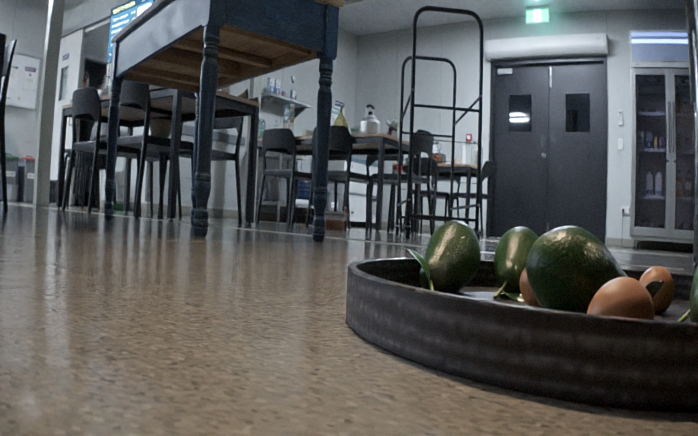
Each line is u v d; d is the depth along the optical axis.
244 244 1.673
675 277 0.725
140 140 3.746
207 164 1.866
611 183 7.292
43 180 5.092
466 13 3.749
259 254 1.306
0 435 0.185
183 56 2.562
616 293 0.352
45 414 0.217
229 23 1.909
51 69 5.097
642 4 6.836
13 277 0.575
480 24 3.739
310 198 5.700
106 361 0.311
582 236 0.446
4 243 0.966
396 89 9.544
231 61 2.751
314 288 0.750
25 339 0.329
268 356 0.367
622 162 7.194
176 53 2.538
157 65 2.713
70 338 0.351
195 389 0.283
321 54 2.181
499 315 0.324
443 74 8.999
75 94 4.361
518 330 0.315
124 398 0.254
